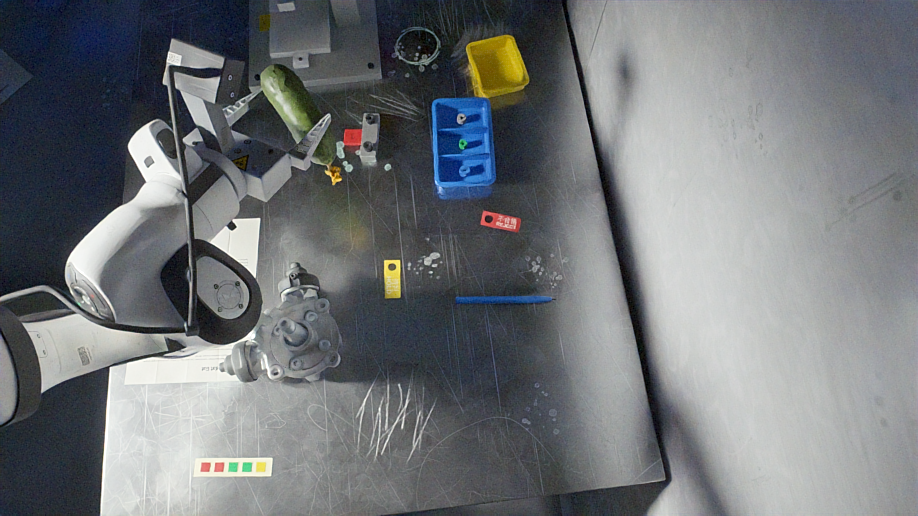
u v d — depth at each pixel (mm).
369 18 1029
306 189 937
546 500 1575
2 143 1945
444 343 855
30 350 523
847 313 416
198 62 599
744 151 529
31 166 1915
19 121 1972
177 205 625
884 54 356
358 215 922
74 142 1944
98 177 1900
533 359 847
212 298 616
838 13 391
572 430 814
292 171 948
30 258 1810
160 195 624
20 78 2027
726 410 619
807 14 422
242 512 781
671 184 697
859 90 380
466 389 833
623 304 873
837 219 416
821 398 456
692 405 706
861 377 408
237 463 801
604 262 894
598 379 837
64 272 1794
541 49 1023
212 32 1040
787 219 476
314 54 1004
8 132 1958
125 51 2063
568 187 936
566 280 885
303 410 825
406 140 965
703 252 633
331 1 965
